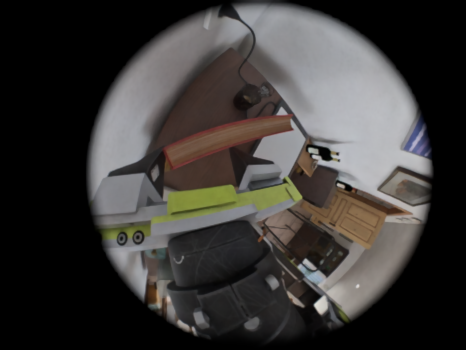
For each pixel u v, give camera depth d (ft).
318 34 0.361
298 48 0.637
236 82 0.778
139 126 0.334
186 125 0.698
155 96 0.332
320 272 7.550
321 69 0.777
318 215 6.851
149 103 0.317
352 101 0.913
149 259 0.675
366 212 4.308
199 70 0.598
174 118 0.614
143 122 0.356
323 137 2.275
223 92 0.760
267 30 0.505
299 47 0.618
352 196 5.549
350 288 3.030
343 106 1.108
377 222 3.490
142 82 0.174
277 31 0.491
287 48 0.693
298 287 0.455
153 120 0.462
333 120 1.540
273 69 1.142
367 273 2.745
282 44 0.657
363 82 0.559
